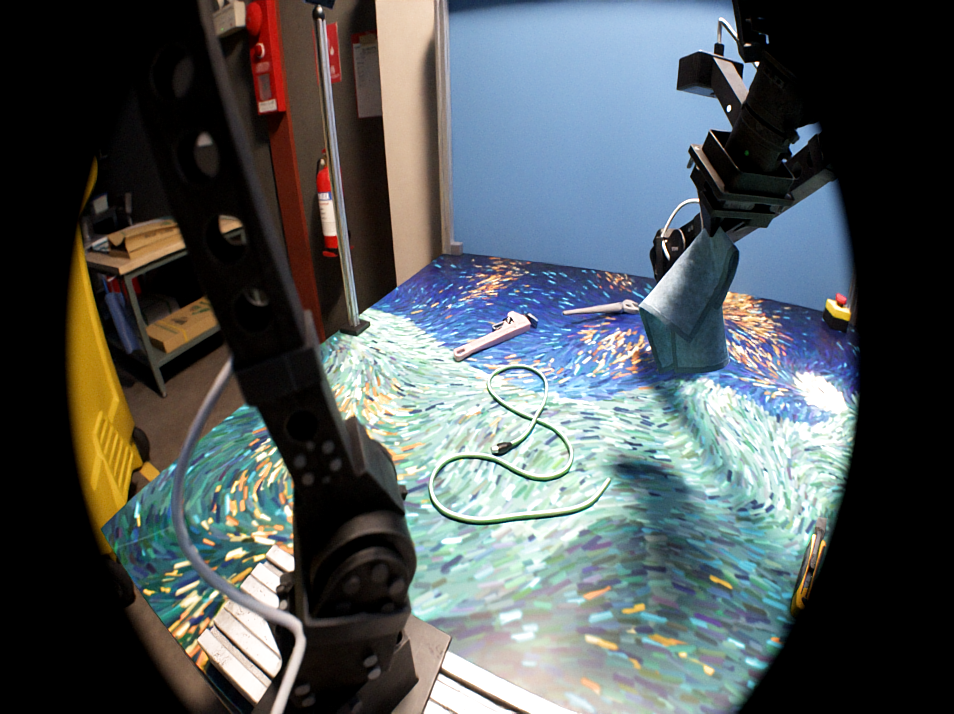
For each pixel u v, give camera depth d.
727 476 0.519
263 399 0.161
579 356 0.810
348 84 1.814
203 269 0.134
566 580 0.413
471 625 0.378
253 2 1.755
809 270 0.966
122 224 3.512
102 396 1.287
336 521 0.205
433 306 1.047
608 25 0.983
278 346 0.158
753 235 1.014
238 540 0.456
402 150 1.484
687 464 0.545
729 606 0.366
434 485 0.533
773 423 0.604
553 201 1.244
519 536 0.463
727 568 0.404
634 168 1.100
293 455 0.180
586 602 0.391
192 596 0.388
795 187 0.349
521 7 1.060
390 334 0.915
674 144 1.027
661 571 0.412
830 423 0.585
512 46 1.115
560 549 0.446
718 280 0.393
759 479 0.507
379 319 0.986
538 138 1.189
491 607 0.393
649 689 0.314
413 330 0.930
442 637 0.325
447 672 0.307
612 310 0.957
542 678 0.333
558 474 0.535
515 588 0.409
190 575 0.409
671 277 0.429
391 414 0.665
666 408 0.656
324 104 0.733
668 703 0.301
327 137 0.758
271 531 0.469
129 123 2.825
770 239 0.995
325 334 2.593
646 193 1.111
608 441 0.595
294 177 2.154
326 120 0.746
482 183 1.325
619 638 0.357
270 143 2.176
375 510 0.213
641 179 1.103
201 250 0.132
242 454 0.585
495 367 0.782
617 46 0.995
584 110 1.100
